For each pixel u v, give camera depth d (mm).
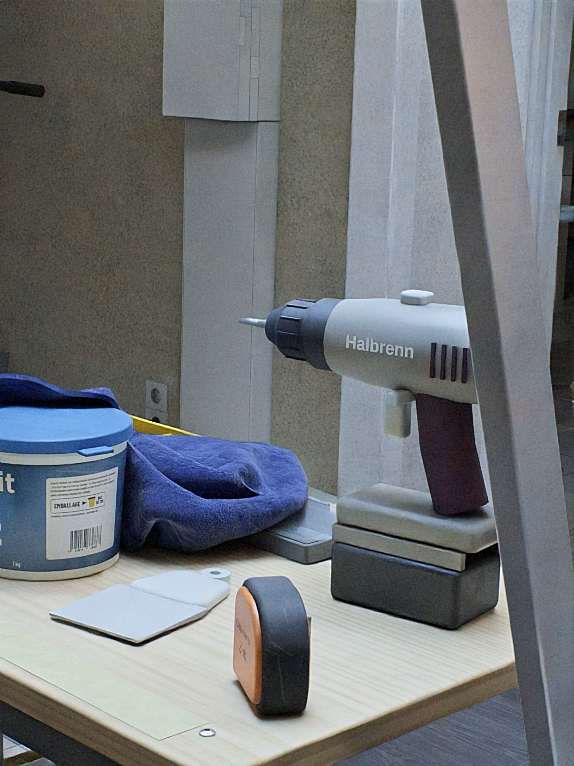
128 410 3991
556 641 812
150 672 981
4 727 1034
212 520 1175
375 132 2985
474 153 675
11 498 1124
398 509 1085
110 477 1150
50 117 4072
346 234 3371
